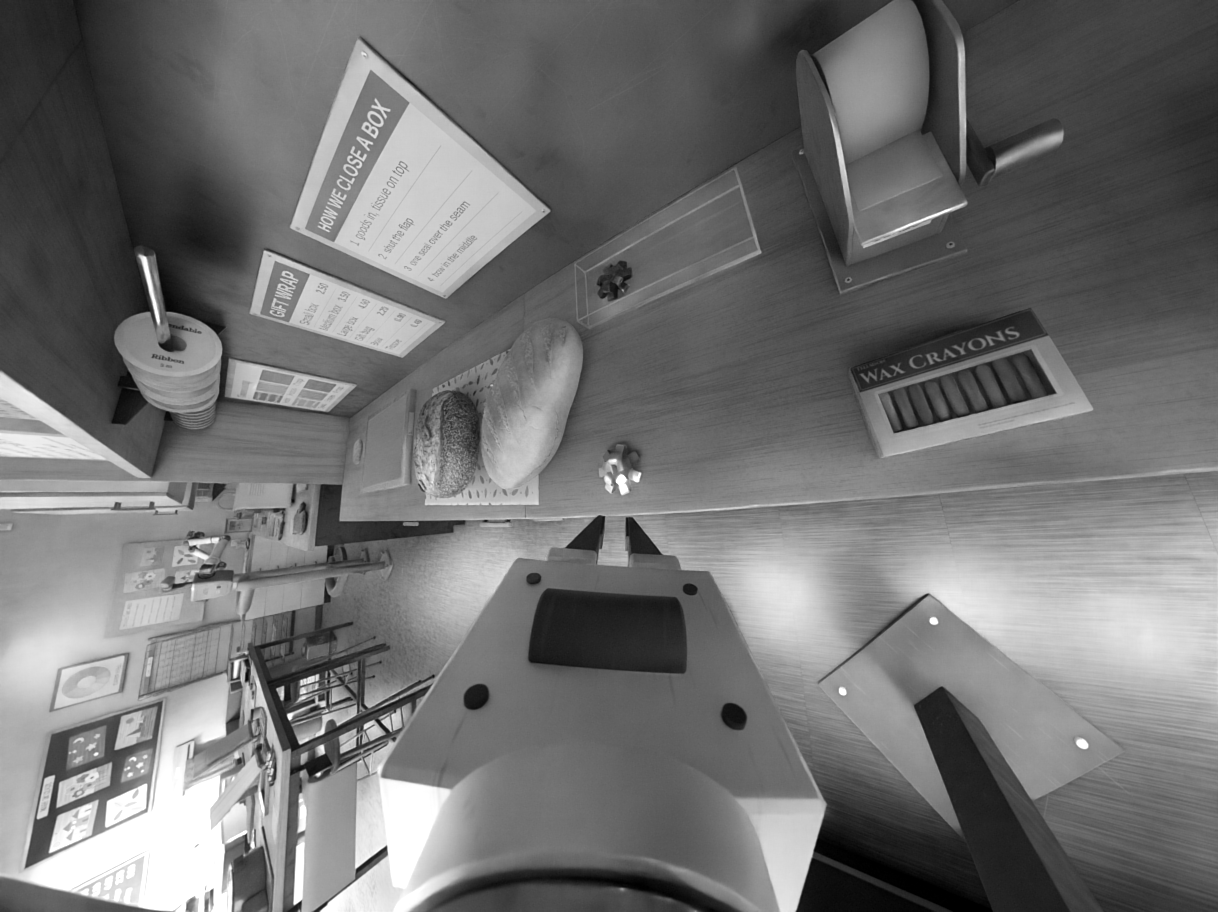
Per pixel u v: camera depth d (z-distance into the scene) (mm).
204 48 227
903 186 218
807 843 53
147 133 275
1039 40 220
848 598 917
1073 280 199
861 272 278
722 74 286
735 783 56
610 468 404
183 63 233
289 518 1912
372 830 2558
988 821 448
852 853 794
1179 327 168
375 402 1073
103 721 2631
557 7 234
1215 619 527
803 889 697
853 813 813
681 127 334
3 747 2222
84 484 975
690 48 265
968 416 204
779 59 274
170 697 3001
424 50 251
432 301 601
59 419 326
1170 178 175
